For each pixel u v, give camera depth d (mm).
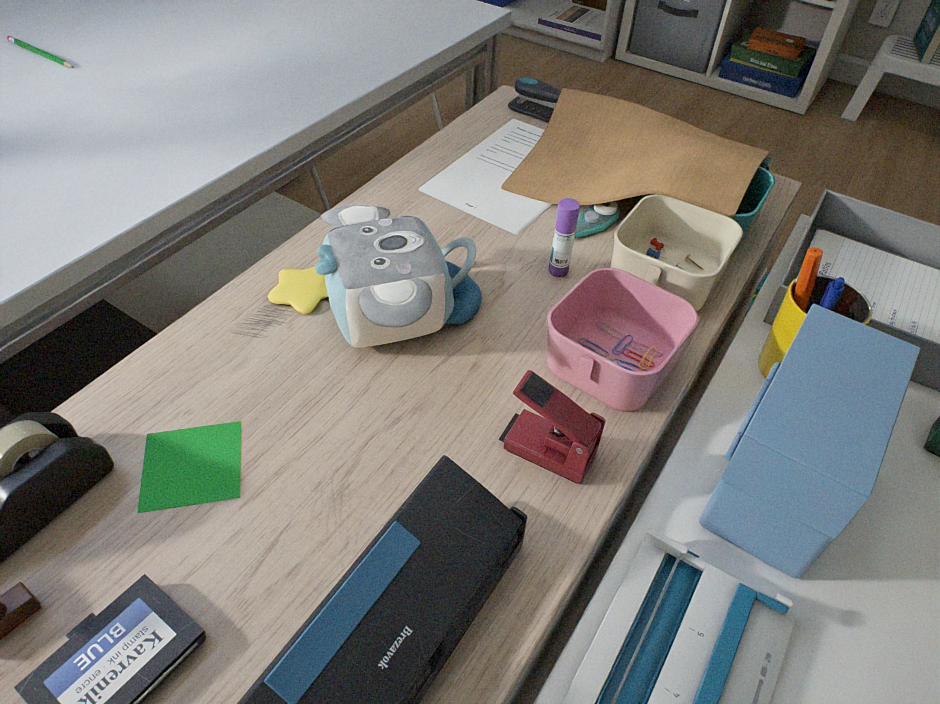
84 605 481
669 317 655
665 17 2671
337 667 400
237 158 776
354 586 424
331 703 390
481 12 1086
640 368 649
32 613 475
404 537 450
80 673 438
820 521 482
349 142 922
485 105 992
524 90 959
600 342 671
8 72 900
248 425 592
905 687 481
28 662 454
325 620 409
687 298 687
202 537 520
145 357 641
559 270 732
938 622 514
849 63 2761
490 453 581
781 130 2520
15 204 705
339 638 407
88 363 1075
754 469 490
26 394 1029
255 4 1079
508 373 643
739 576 535
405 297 577
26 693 428
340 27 1029
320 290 700
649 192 757
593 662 476
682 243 773
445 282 623
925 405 660
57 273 639
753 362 691
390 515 538
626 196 773
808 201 2211
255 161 784
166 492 544
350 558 513
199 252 1571
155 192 727
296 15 1054
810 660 492
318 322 680
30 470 494
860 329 551
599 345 668
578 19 2892
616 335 678
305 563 509
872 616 516
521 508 546
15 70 904
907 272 787
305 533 525
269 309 690
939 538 562
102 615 463
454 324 685
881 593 528
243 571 503
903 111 2660
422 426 598
